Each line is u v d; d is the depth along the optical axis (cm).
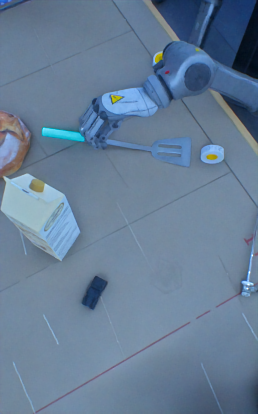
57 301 73.1
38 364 69.2
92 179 82.0
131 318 71.9
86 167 83.1
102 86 90.5
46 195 55.8
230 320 71.7
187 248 76.5
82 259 75.9
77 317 72.0
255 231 75.9
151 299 73.1
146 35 95.7
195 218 78.8
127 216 79.0
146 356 69.6
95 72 91.9
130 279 74.4
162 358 69.4
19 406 66.9
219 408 66.6
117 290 73.7
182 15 215.8
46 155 84.2
